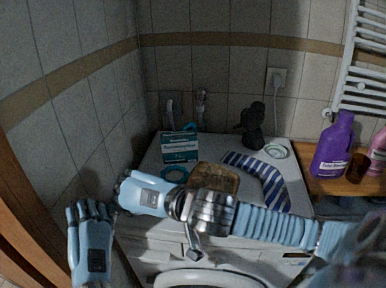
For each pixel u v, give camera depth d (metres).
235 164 0.775
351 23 0.571
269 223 0.350
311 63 0.763
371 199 0.801
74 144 0.506
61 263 0.415
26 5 0.286
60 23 0.391
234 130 1.012
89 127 0.567
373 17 0.578
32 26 0.317
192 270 0.659
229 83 0.884
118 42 0.671
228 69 0.849
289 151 0.836
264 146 0.831
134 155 0.904
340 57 0.718
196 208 0.329
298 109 0.891
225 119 0.986
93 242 0.339
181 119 1.025
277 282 0.673
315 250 0.383
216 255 0.563
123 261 0.822
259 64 0.812
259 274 0.644
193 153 0.786
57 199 0.449
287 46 0.746
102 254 0.339
